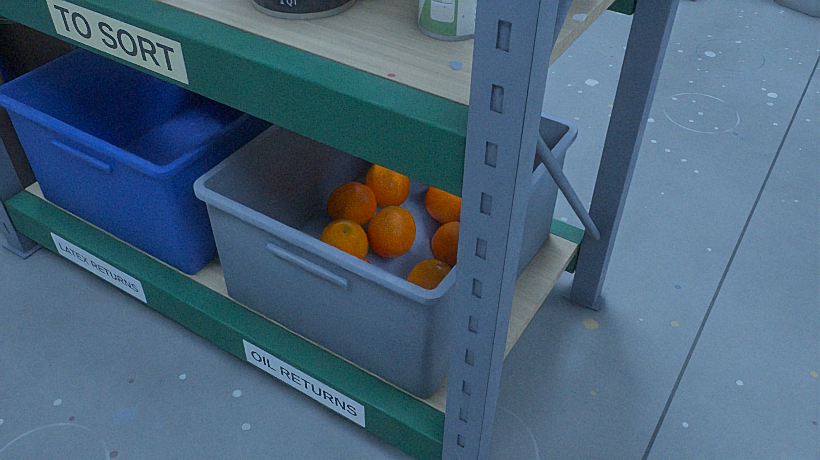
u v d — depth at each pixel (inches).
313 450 39.18
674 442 39.81
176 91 53.77
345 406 37.24
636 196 55.64
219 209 36.00
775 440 39.98
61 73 45.09
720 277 49.28
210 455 38.88
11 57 49.22
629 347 44.70
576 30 28.48
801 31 76.42
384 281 31.23
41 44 49.18
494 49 20.24
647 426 40.54
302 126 26.72
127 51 29.96
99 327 45.37
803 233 52.72
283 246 34.76
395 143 24.60
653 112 64.45
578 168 58.20
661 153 59.86
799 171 58.26
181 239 40.25
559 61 71.05
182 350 44.10
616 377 43.00
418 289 30.76
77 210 45.30
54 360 43.43
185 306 40.99
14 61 49.39
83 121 47.74
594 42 74.05
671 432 40.27
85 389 41.92
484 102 21.46
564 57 71.66
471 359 29.12
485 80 20.99
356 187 43.61
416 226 45.40
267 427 40.20
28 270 48.98
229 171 37.37
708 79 68.83
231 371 42.99
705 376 43.14
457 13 26.55
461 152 23.22
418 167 24.66
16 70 49.87
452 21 26.75
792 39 75.06
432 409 35.67
